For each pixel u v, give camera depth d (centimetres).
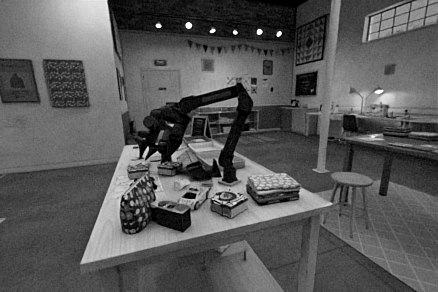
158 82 628.6
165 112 90.8
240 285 104.3
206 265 117.4
